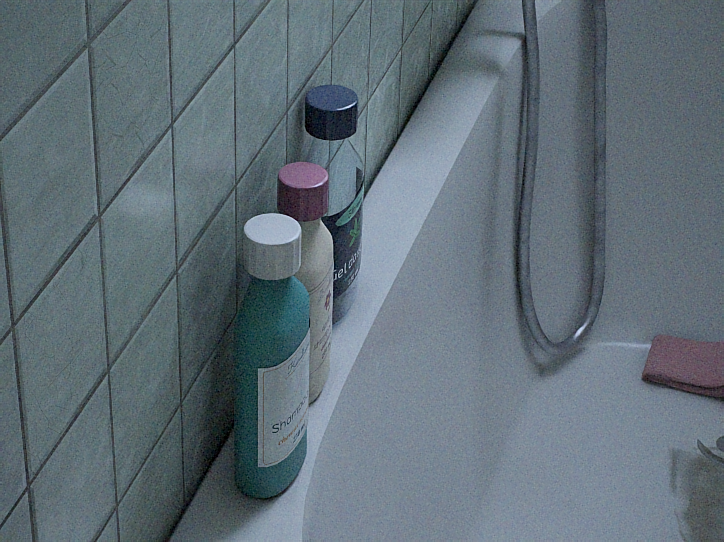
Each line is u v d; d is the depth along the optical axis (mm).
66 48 918
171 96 1081
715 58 2015
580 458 1995
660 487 1961
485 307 1889
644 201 2109
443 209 1634
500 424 1983
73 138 949
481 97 1752
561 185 2060
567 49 1975
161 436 1188
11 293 911
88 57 947
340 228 1382
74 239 977
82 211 980
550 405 2061
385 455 1557
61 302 977
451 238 1684
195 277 1192
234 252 1265
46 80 902
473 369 1867
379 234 1547
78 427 1038
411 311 1569
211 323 1246
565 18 1951
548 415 2047
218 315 1258
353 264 1427
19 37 862
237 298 1294
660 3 1997
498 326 1955
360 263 1454
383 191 1603
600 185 2070
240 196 1254
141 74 1026
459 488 1844
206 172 1172
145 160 1059
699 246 2115
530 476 1963
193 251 1177
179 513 1260
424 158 1652
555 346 2073
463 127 1702
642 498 1946
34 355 955
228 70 1175
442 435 1766
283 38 1279
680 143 2072
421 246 1572
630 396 2085
